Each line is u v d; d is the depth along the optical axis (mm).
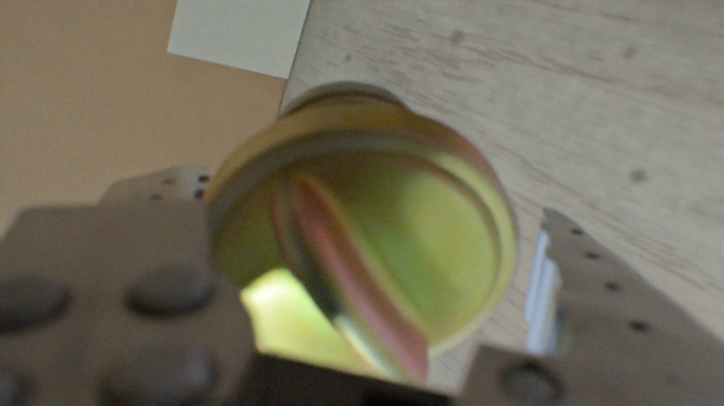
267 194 77
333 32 220
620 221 140
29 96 179
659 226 134
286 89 241
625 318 61
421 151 76
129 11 187
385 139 74
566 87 151
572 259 77
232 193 77
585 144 147
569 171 150
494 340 165
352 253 78
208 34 208
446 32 180
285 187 74
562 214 97
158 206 56
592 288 68
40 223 51
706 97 127
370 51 205
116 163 207
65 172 197
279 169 76
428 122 79
